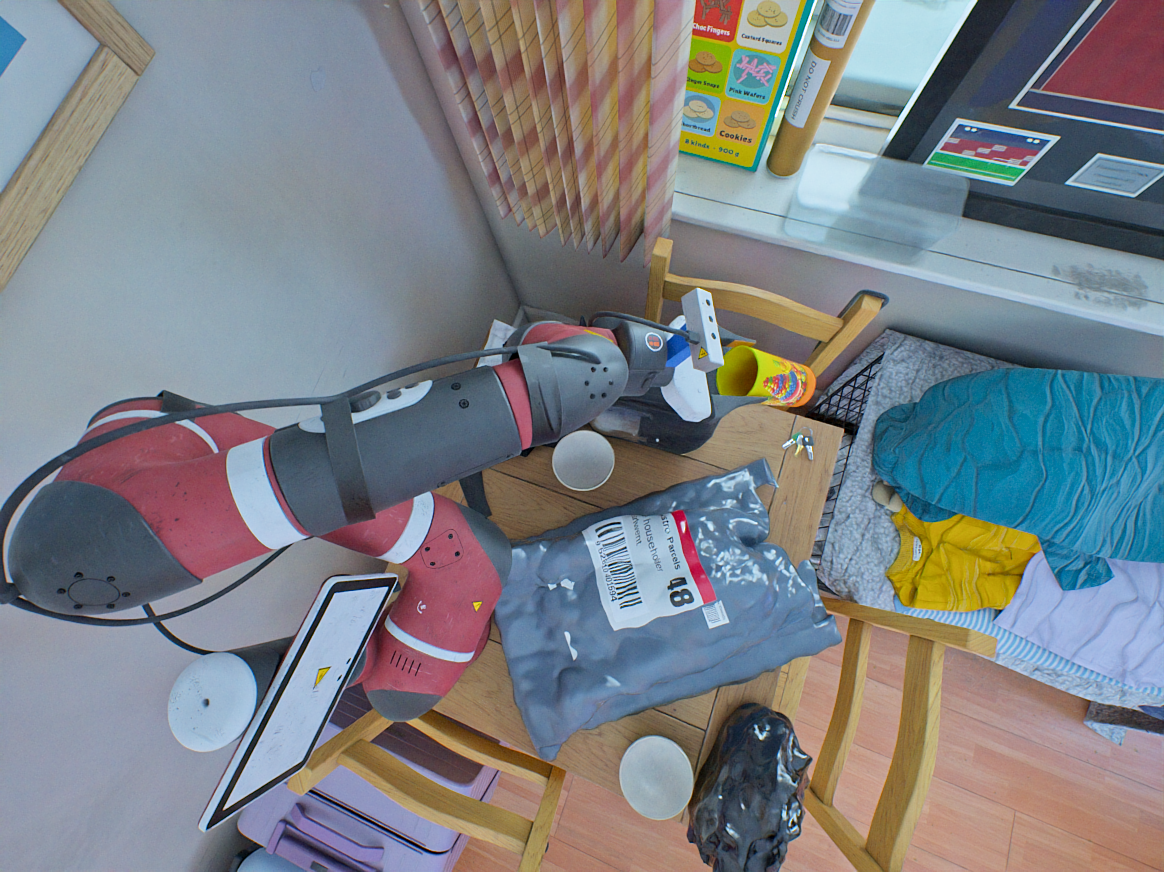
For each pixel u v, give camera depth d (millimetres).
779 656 953
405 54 925
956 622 1042
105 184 559
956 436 999
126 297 614
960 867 1466
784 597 908
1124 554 952
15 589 345
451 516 684
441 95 1042
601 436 1047
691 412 645
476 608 700
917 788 733
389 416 397
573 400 444
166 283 653
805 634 957
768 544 948
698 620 862
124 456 397
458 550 681
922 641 825
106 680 755
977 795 1502
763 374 684
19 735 662
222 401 789
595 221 1085
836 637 972
